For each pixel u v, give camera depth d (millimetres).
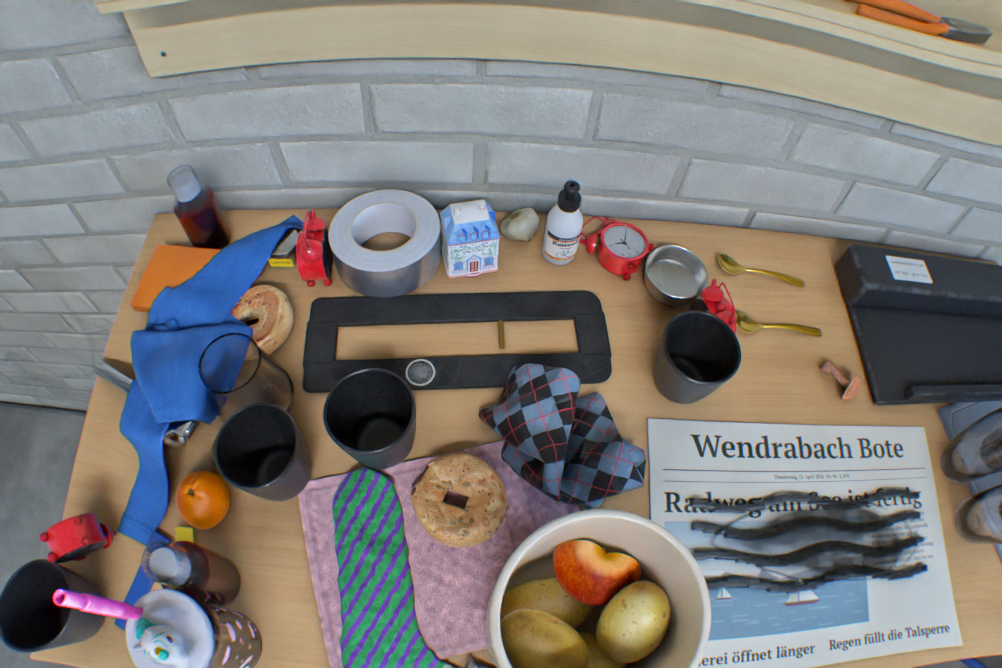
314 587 506
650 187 712
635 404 622
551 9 479
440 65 556
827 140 614
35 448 1393
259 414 522
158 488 530
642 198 733
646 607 387
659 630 386
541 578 514
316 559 519
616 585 428
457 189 725
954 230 732
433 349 643
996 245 758
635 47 511
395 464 555
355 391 551
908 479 581
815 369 654
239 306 625
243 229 716
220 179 688
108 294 918
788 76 521
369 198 683
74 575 429
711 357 614
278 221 724
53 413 1455
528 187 721
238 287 636
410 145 656
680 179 699
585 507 555
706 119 608
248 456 539
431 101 598
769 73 521
